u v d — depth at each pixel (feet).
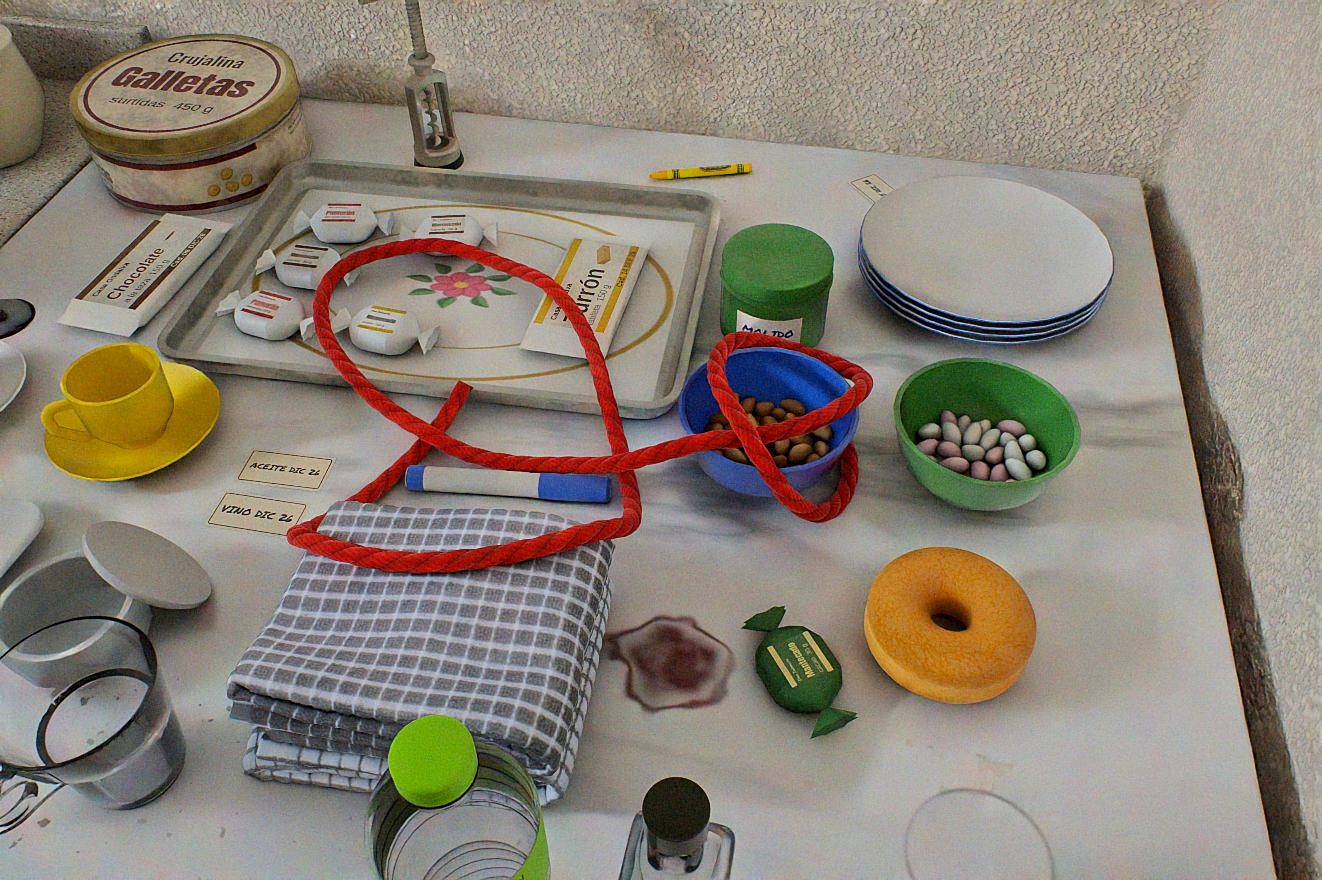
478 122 3.425
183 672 2.040
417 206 3.084
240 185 3.071
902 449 2.240
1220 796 1.849
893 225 2.835
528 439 2.455
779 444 2.283
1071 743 1.921
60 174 3.240
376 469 2.395
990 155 3.288
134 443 2.379
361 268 2.885
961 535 2.250
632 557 2.218
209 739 1.943
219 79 3.126
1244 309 2.442
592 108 3.445
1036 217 2.862
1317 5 2.272
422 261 2.904
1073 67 3.050
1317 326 2.065
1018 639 1.920
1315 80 2.230
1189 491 2.327
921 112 3.235
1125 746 1.916
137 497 2.345
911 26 3.059
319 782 1.857
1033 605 2.126
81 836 1.821
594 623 1.910
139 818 1.842
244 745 1.934
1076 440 2.181
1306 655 1.928
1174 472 2.365
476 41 3.360
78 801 1.864
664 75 3.315
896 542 2.238
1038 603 2.129
